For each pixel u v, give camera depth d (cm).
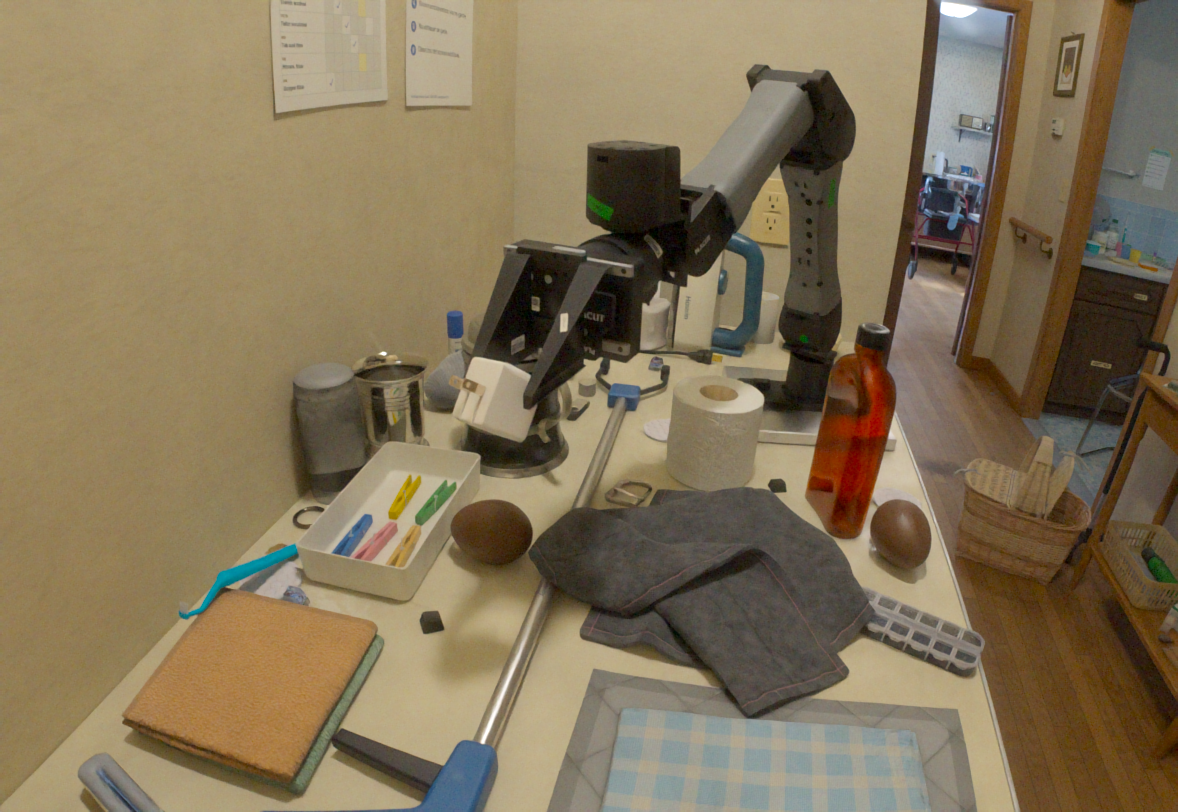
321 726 41.6
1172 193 293.3
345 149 68.1
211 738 38.3
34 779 35.4
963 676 49.6
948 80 653.5
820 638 52.8
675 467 75.8
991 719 45.2
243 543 60.7
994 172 320.9
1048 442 186.1
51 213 34.8
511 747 44.0
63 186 35.3
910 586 60.4
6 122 30.4
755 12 100.9
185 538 52.3
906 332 418.5
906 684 49.3
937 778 40.2
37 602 36.8
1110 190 303.4
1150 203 299.3
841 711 46.4
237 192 52.9
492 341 44.7
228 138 50.2
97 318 40.4
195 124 46.0
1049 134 286.5
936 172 616.8
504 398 41.9
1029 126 302.3
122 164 39.8
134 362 44.6
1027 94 295.4
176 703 40.3
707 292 107.2
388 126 75.9
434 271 95.9
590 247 49.5
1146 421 160.3
